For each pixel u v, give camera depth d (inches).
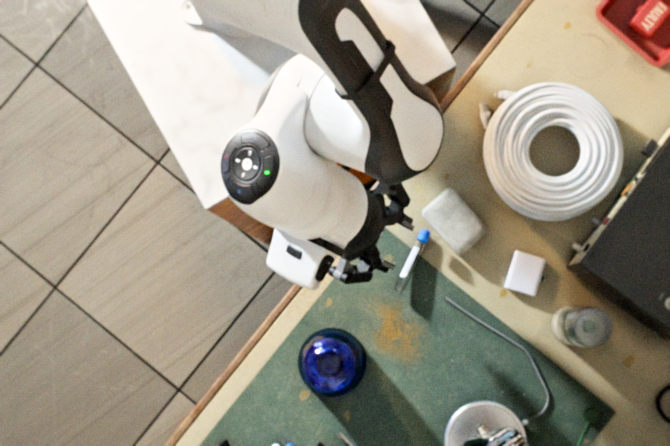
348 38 36.99
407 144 40.54
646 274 50.99
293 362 55.36
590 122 53.86
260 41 58.97
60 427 90.86
